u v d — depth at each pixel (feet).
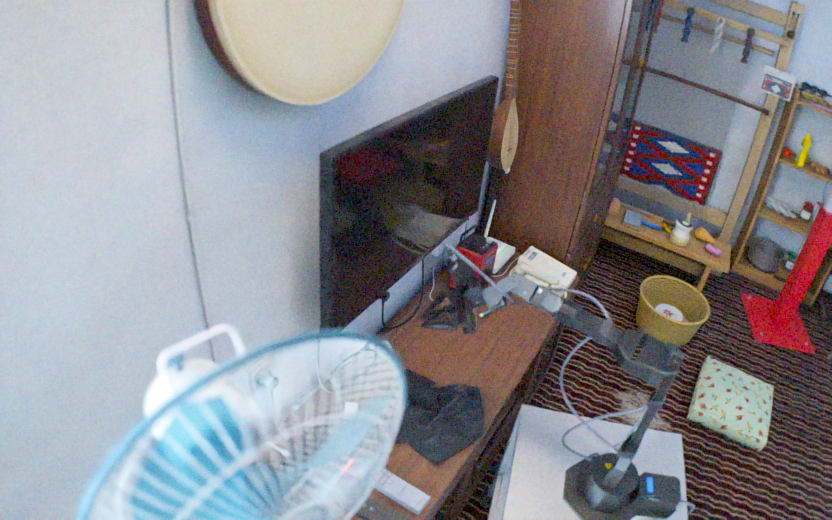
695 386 6.947
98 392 2.528
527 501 3.765
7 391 2.003
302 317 4.060
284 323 3.876
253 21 2.346
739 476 5.665
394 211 3.924
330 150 3.080
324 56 2.889
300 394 4.466
